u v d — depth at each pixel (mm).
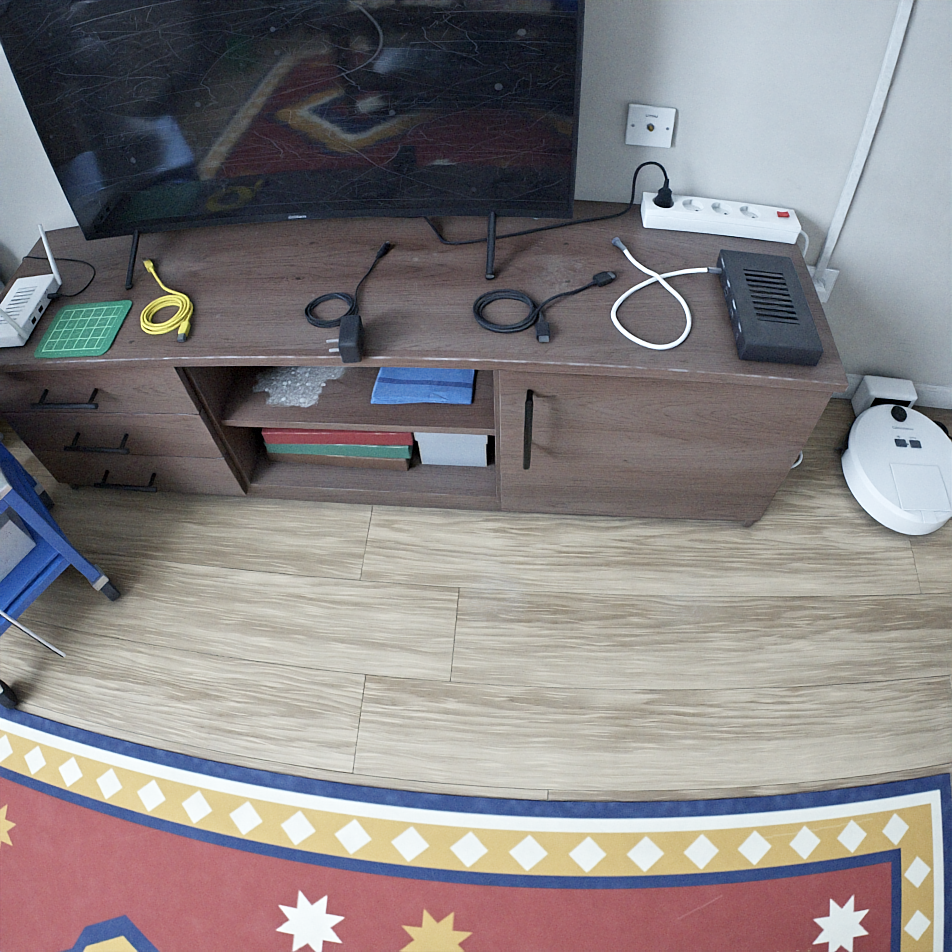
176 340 1002
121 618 1267
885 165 992
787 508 1365
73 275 1132
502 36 777
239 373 1252
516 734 1135
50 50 752
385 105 880
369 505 1405
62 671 1196
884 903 883
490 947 916
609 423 1064
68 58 770
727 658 1192
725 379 934
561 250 1080
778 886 936
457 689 1185
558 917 941
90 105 850
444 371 1224
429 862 1004
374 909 956
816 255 1198
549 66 811
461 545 1348
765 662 1181
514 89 847
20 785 1043
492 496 1317
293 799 1065
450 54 805
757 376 922
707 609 1250
